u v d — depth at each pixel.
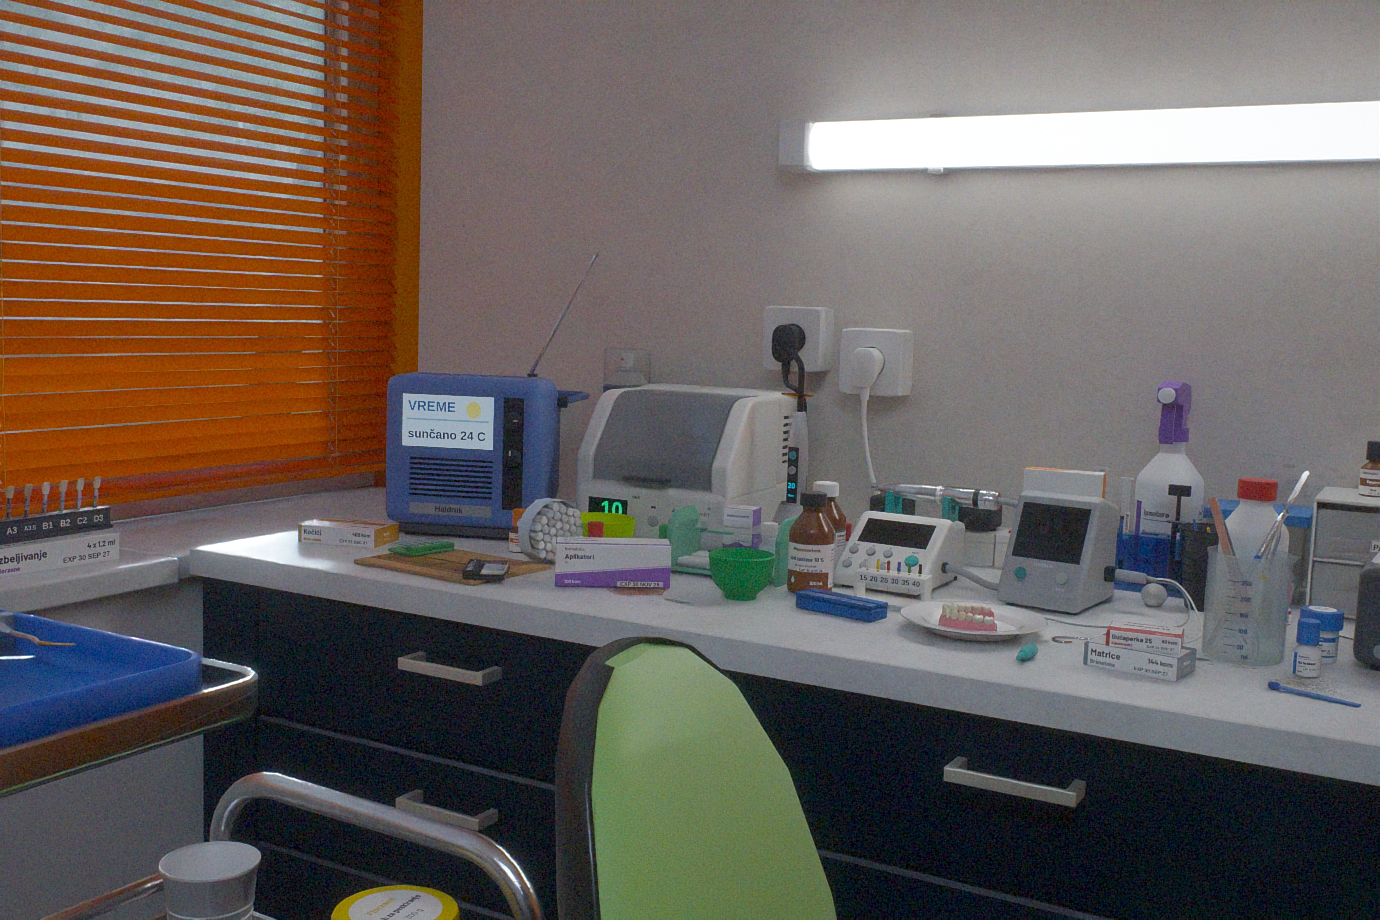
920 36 1.719
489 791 1.404
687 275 1.907
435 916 0.893
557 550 1.424
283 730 1.543
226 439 1.883
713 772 0.678
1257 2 1.528
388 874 1.481
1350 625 1.377
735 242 1.866
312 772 1.526
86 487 1.695
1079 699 1.085
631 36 1.922
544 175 2.011
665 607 1.351
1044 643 1.255
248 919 0.996
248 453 1.919
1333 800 1.015
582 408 2.009
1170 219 1.590
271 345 1.936
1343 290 1.507
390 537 1.650
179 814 1.634
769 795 0.733
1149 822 1.082
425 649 1.433
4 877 1.438
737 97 1.849
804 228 1.815
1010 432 1.700
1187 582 1.424
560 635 1.328
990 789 1.108
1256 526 1.292
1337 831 1.015
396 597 1.426
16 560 1.441
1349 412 1.513
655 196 1.922
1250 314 1.555
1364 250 1.494
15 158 1.572
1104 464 1.647
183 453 1.812
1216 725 1.036
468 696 1.410
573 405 2.016
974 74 1.689
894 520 1.512
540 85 2.003
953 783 1.159
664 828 0.615
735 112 1.852
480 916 1.421
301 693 1.526
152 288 1.760
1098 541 1.395
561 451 2.032
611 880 0.580
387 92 2.151
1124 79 1.603
